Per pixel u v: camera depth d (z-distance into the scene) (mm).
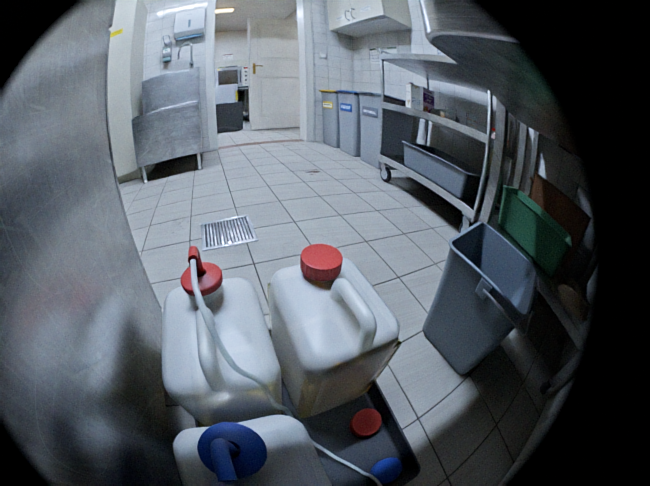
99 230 216
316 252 352
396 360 468
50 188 111
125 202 1264
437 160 939
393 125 1388
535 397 195
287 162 1650
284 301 331
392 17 798
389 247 818
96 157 200
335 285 300
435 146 1348
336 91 1702
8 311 52
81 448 65
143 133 1277
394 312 584
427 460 241
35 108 60
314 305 313
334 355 255
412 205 1118
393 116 1340
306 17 1390
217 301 317
